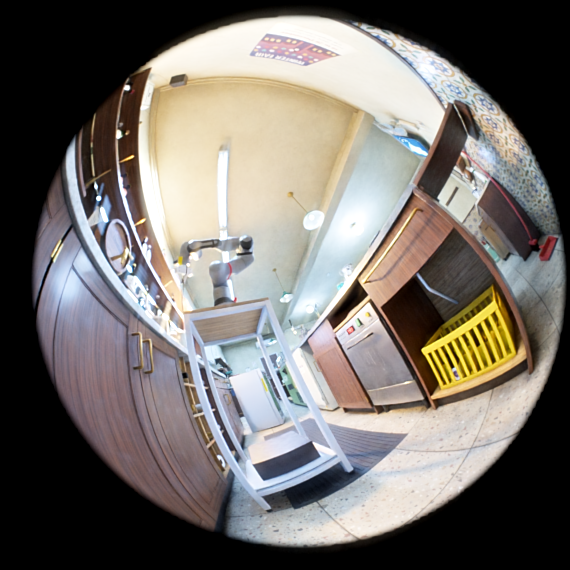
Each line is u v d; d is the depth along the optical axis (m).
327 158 2.141
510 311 0.353
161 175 1.296
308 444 0.438
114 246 0.378
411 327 0.729
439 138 0.418
